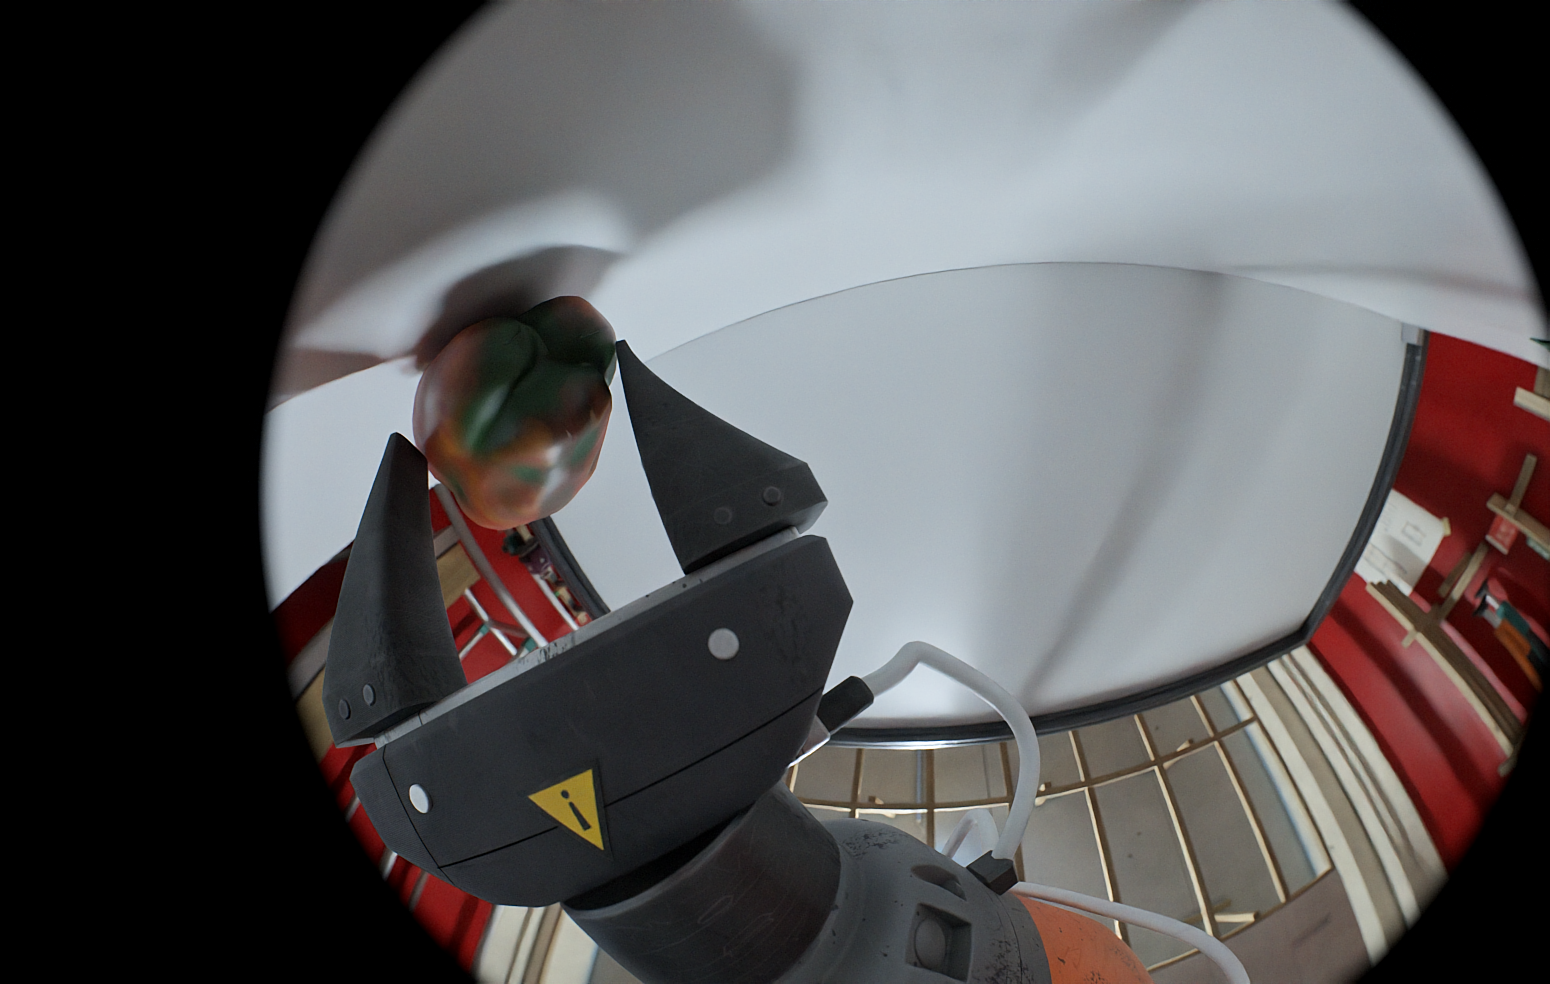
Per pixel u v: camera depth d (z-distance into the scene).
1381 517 0.602
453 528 0.515
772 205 0.078
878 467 0.379
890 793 1.520
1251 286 0.242
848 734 0.685
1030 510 0.398
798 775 1.646
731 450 0.076
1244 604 0.488
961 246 0.186
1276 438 0.328
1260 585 0.464
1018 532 0.413
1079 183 0.084
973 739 0.629
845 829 0.071
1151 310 0.279
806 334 0.311
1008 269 0.275
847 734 0.685
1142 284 0.267
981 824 0.092
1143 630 0.508
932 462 0.374
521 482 0.056
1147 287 0.268
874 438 0.363
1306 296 0.227
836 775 1.644
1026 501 0.392
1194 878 0.549
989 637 0.509
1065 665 0.551
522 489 0.057
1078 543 0.419
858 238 0.137
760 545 0.079
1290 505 0.377
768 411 0.351
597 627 0.052
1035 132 0.053
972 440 0.360
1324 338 0.246
